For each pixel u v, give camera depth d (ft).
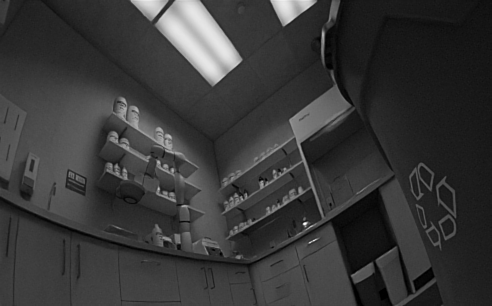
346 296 5.641
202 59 9.245
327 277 6.111
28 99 3.800
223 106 11.606
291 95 11.384
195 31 8.227
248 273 7.172
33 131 3.807
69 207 4.321
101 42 6.934
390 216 5.683
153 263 4.080
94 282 2.747
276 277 6.923
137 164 6.589
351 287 5.703
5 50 3.122
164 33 7.809
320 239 6.581
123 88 7.845
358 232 7.886
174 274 4.459
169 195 7.438
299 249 6.828
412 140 1.159
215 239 9.776
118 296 3.047
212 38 8.696
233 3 7.910
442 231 0.978
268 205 10.312
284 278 6.780
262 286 7.062
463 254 0.796
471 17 0.656
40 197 3.587
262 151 11.330
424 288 4.405
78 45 6.077
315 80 10.890
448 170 0.892
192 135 11.495
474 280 0.698
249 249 10.141
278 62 10.632
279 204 9.310
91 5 5.822
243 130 12.356
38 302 1.724
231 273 6.351
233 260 6.592
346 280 5.792
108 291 2.915
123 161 6.271
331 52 1.783
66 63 5.401
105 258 3.133
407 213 5.378
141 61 8.255
